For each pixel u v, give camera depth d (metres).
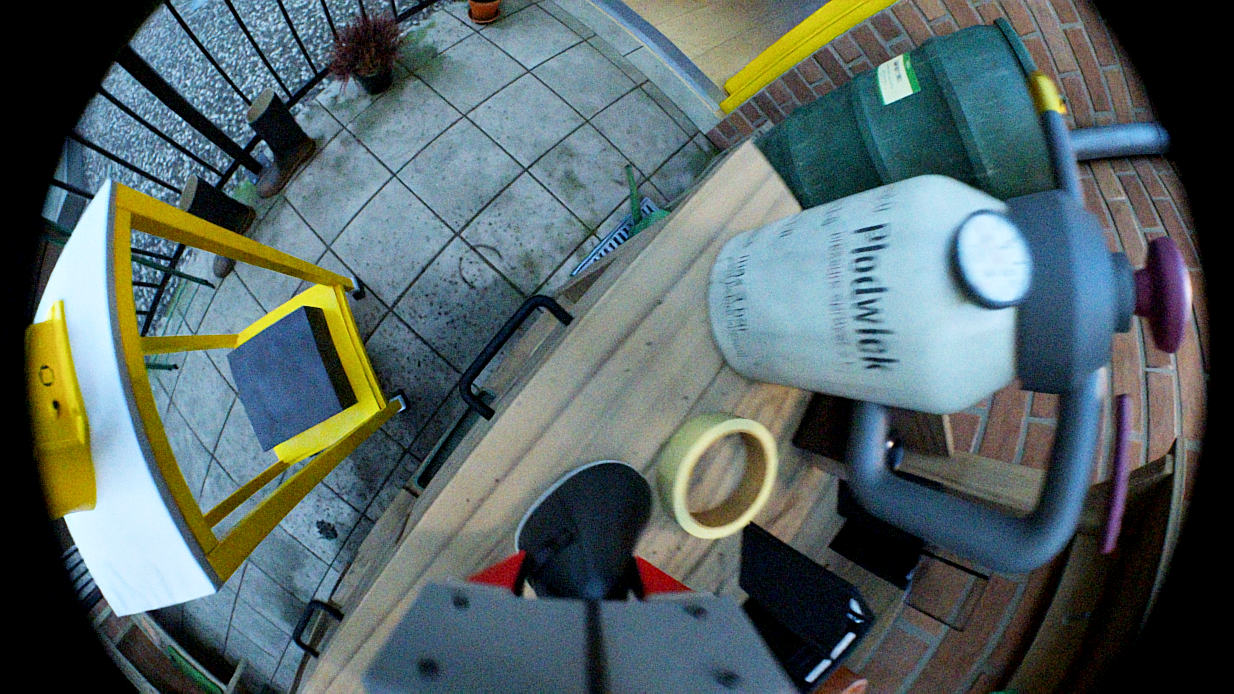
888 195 0.112
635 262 0.215
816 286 0.143
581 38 1.021
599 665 0.071
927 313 0.094
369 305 0.868
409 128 0.854
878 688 0.209
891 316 0.108
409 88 0.830
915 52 0.325
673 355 0.228
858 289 0.120
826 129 0.562
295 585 0.749
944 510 0.102
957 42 0.229
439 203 0.921
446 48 0.852
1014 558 0.060
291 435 0.547
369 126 0.801
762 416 0.261
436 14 0.807
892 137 0.434
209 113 0.476
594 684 0.063
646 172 1.152
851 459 0.159
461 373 0.985
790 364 0.177
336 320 0.661
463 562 0.185
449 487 0.182
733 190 0.239
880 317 0.113
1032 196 0.059
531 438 0.198
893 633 0.253
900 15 0.378
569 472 0.207
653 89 1.143
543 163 1.024
